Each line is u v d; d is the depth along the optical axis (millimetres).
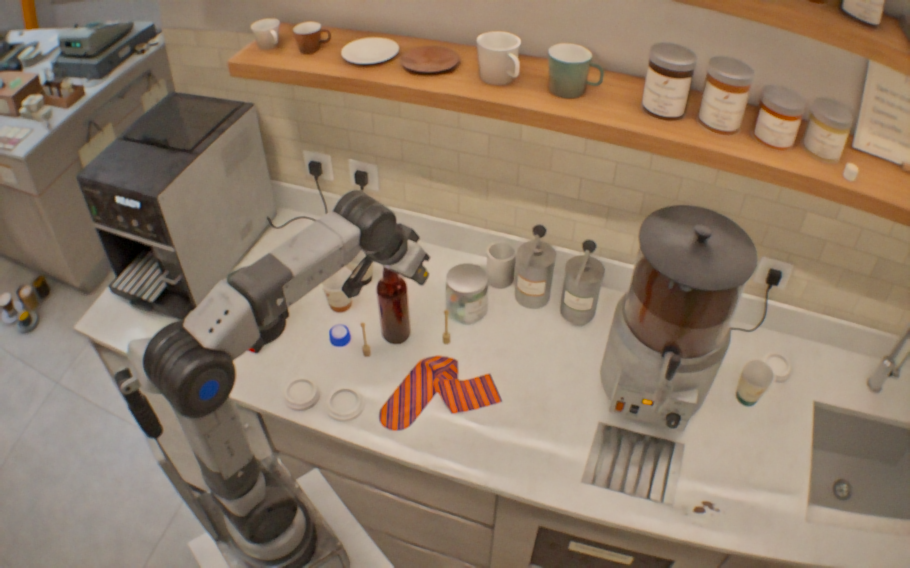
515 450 1388
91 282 2963
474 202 1706
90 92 2656
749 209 1427
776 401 1460
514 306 1682
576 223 1636
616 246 1639
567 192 1583
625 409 1380
